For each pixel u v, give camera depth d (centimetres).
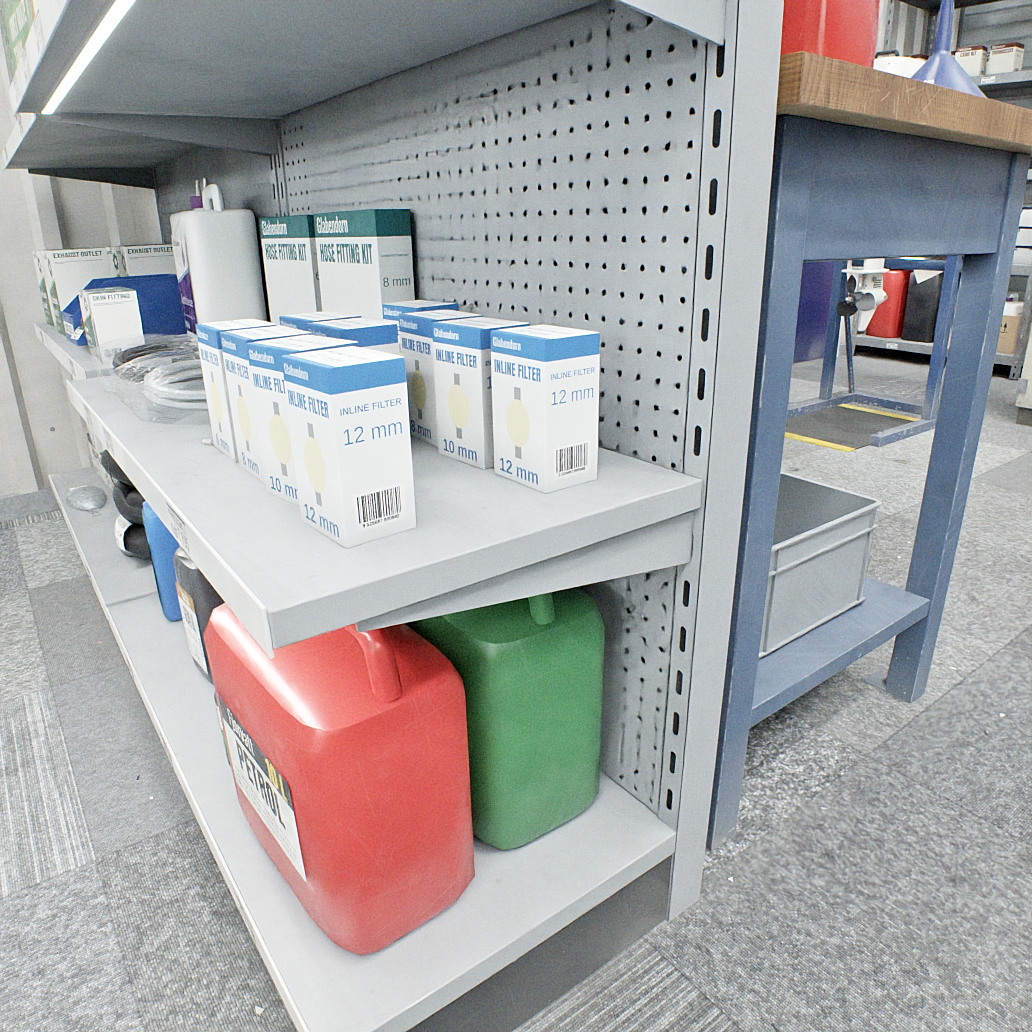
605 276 71.2
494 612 73.2
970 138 80.8
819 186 71.3
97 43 67.6
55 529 206.3
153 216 217.0
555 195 74.2
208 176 162.8
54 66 78.0
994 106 78.8
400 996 63.7
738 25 53.4
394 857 64.0
